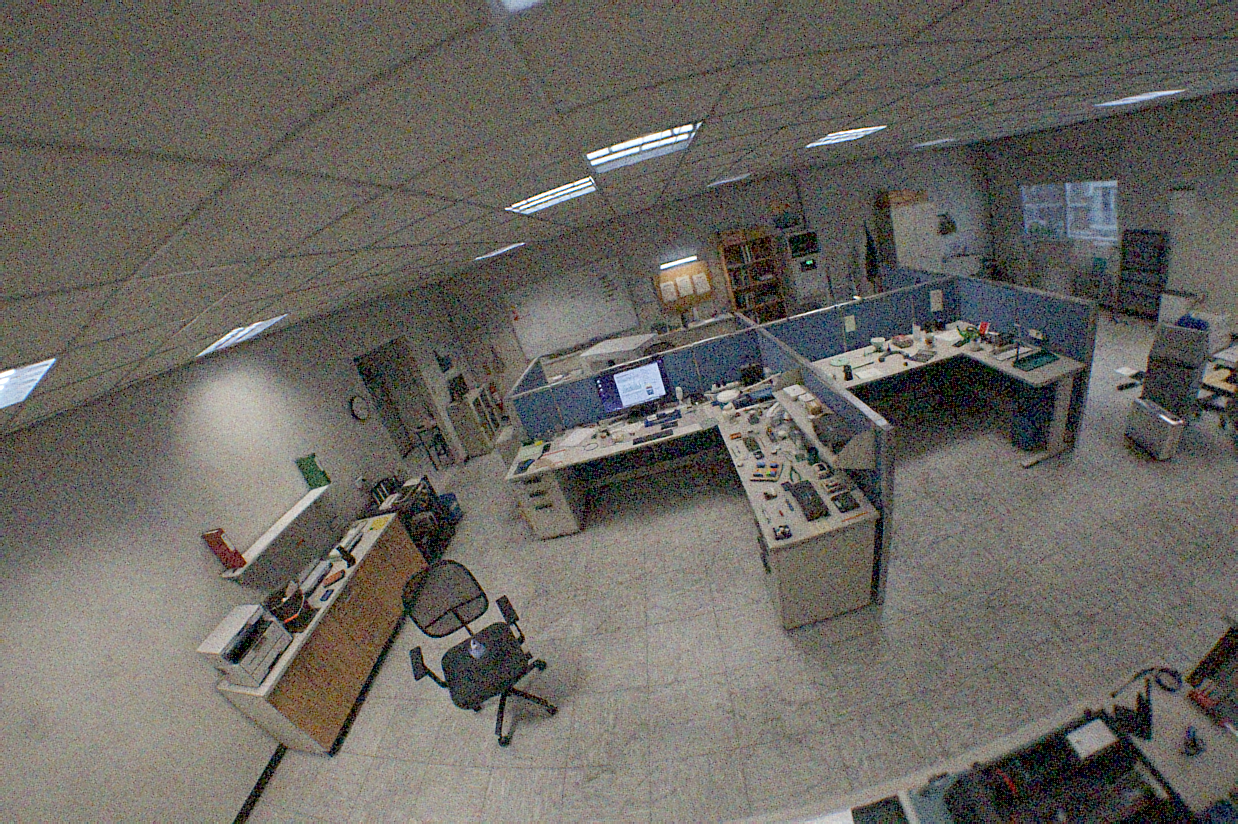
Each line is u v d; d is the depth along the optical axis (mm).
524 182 1829
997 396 3100
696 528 3196
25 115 201
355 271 2259
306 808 1526
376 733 2021
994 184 5132
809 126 2153
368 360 6837
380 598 2830
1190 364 1602
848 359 3413
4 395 698
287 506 2749
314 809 1523
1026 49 941
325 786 1665
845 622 1988
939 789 700
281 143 584
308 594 2417
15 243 326
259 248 1050
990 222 5532
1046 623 1408
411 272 3543
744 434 2845
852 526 1762
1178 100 1906
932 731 1277
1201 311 2466
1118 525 1587
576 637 2513
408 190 1251
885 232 5590
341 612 2408
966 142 4683
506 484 4906
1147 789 395
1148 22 633
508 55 651
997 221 5383
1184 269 2550
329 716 1948
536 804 1514
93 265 527
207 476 2115
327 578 2563
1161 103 2061
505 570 3379
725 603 2429
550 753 1772
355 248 1713
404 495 3615
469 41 556
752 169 4037
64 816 720
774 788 1336
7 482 954
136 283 724
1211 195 2049
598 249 6094
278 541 2562
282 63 394
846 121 2149
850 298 6097
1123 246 3112
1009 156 4583
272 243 1075
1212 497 1331
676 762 1585
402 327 5101
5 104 177
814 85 1309
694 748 1628
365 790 1644
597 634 2494
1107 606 1286
